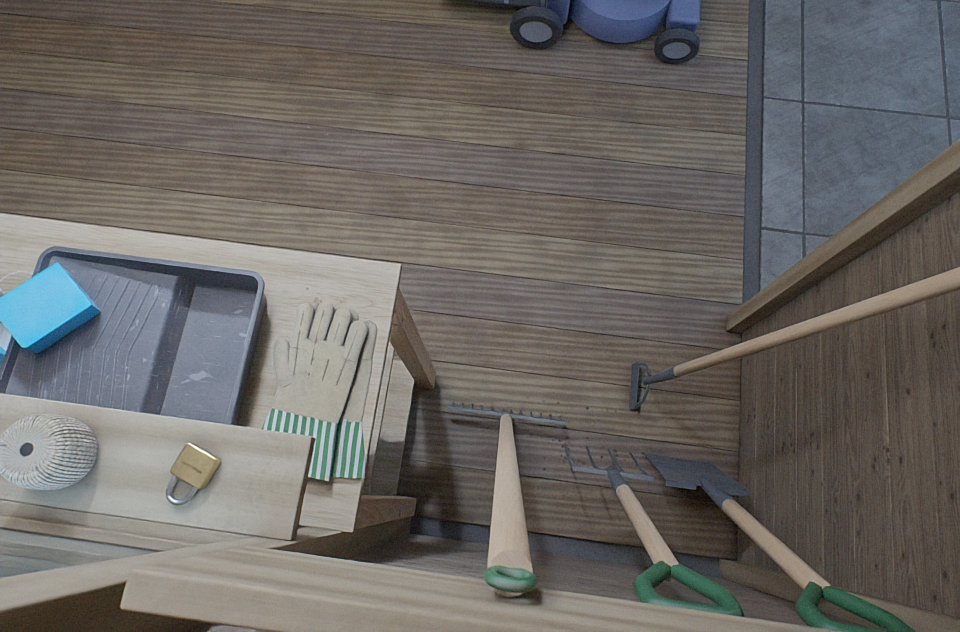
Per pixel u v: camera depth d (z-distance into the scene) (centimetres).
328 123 215.0
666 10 212.9
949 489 98.1
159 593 31.1
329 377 98.0
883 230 120.4
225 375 100.3
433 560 117.8
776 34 224.8
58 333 95.0
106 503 72.4
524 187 208.2
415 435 186.1
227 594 31.1
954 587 94.5
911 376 110.7
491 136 213.4
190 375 100.4
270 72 220.7
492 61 221.6
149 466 73.5
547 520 179.4
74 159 211.6
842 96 217.7
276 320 103.1
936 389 103.9
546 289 198.4
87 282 100.2
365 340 101.1
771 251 202.1
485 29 225.3
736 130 213.8
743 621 42.9
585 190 207.8
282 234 203.8
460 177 209.3
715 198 206.9
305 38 224.5
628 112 215.9
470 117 215.5
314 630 30.6
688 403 188.4
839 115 215.6
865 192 207.6
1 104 217.4
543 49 223.0
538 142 212.7
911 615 96.0
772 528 156.8
